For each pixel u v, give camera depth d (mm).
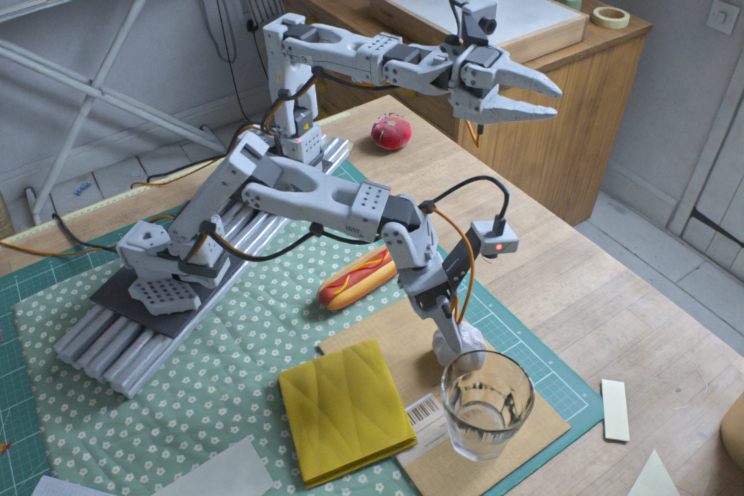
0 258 794
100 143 2454
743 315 1777
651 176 2061
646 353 635
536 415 579
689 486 522
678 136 1895
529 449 553
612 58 1602
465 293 707
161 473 555
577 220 2093
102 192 2387
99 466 561
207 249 601
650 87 1913
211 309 705
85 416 603
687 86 1788
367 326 670
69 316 706
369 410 577
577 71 1545
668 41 1780
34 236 825
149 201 872
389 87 618
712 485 521
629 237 2060
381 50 571
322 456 547
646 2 1789
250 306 706
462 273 525
